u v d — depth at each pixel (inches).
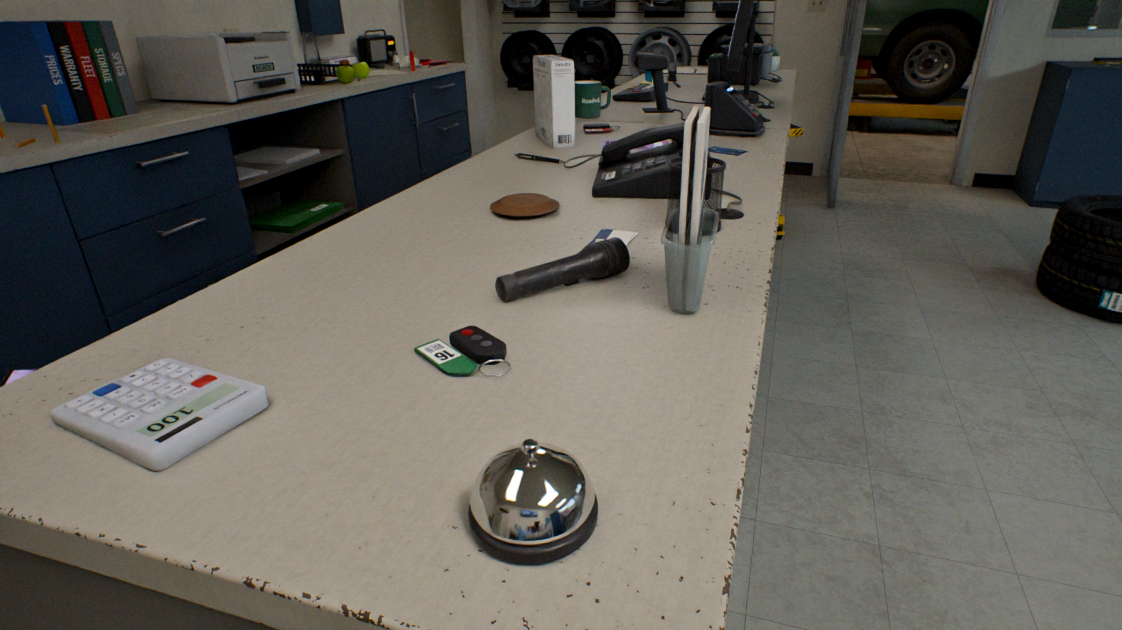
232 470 18.74
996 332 104.25
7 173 63.64
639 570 15.35
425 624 14.06
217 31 109.74
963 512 68.11
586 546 16.04
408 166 131.25
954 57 241.19
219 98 92.47
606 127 65.43
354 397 22.14
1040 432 80.40
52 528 16.92
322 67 130.07
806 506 69.21
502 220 39.51
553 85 55.65
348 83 115.10
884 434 80.38
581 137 62.46
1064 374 92.57
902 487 71.68
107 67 82.14
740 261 33.10
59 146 67.42
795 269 129.01
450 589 14.90
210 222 86.89
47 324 68.73
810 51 182.02
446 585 15.00
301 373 23.59
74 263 70.61
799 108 188.90
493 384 22.82
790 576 60.86
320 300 29.30
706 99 62.21
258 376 23.42
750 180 47.50
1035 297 116.10
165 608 17.66
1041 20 163.52
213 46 89.24
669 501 17.45
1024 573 60.89
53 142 69.04
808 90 186.23
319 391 22.49
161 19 99.95
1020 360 96.22
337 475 18.51
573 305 28.58
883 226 152.42
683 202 25.73
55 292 69.11
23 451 19.63
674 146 46.57
